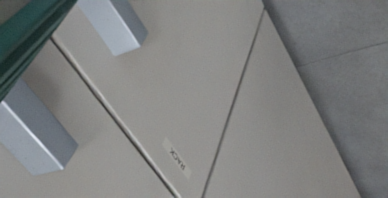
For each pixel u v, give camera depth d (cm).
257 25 64.2
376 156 94.0
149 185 37.6
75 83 33.4
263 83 61.4
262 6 67.4
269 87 62.7
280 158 60.4
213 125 48.2
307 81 87.1
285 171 60.8
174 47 45.3
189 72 46.6
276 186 57.5
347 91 86.2
